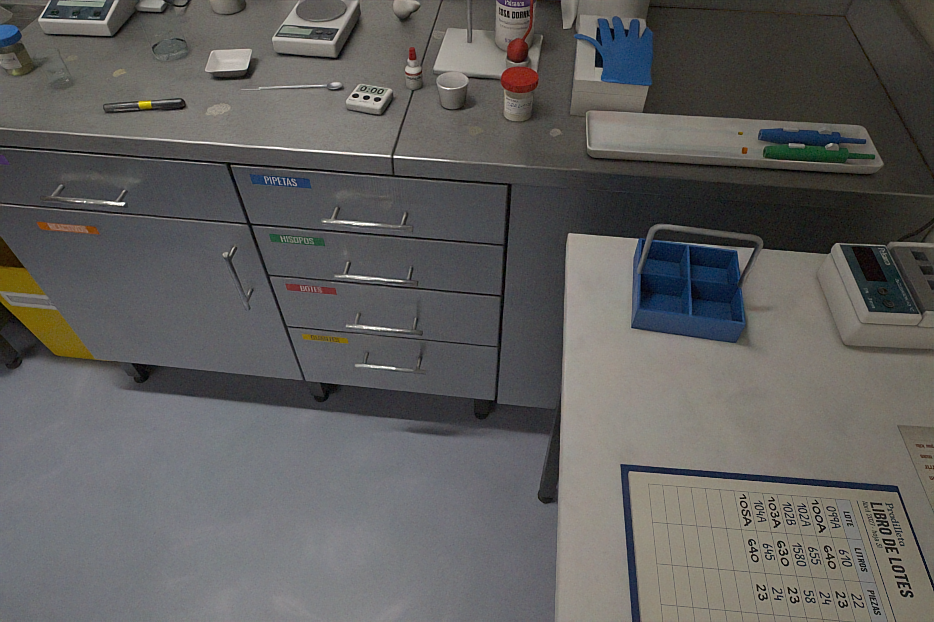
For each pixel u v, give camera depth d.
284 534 1.562
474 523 1.577
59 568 1.512
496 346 1.444
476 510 1.599
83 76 1.232
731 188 1.029
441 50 1.267
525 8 1.193
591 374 0.806
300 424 1.758
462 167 1.064
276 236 1.249
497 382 1.600
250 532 1.565
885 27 1.209
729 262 0.905
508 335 1.403
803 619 0.612
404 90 1.195
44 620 1.438
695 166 1.044
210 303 1.446
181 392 1.827
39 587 1.484
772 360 0.818
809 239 1.094
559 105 1.161
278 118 1.138
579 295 0.891
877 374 0.804
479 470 1.668
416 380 1.585
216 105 1.165
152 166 1.150
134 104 1.145
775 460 0.729
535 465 1.677
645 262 0.848
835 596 0.625
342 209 1.173
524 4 1.186
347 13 1.314
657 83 1.207
